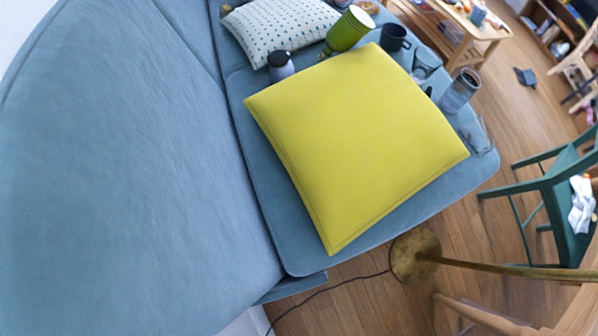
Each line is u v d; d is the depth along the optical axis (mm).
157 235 174
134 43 213
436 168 395
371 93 412
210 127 435
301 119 414
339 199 377
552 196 415
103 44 147
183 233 217
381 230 454
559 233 392
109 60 158
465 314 483
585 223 331
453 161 410
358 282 807
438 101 535
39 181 65
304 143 402
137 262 134
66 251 72
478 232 811
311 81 438
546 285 634
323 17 545
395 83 421
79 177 103
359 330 740
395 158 375
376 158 375
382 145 379
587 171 458
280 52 499
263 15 548
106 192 128
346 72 434
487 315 389
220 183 382
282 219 474
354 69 434
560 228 387
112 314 84
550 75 1073
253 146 531
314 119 406
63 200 83
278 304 800
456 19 717
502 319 328
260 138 535
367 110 401
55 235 68
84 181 107
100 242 105
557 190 402
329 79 432
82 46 113
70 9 88
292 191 490
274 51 501
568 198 385
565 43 924
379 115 396
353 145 383
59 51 84
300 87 439
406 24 1227
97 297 80
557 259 665
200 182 308
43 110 72
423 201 461
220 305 215
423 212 459
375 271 815
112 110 158
